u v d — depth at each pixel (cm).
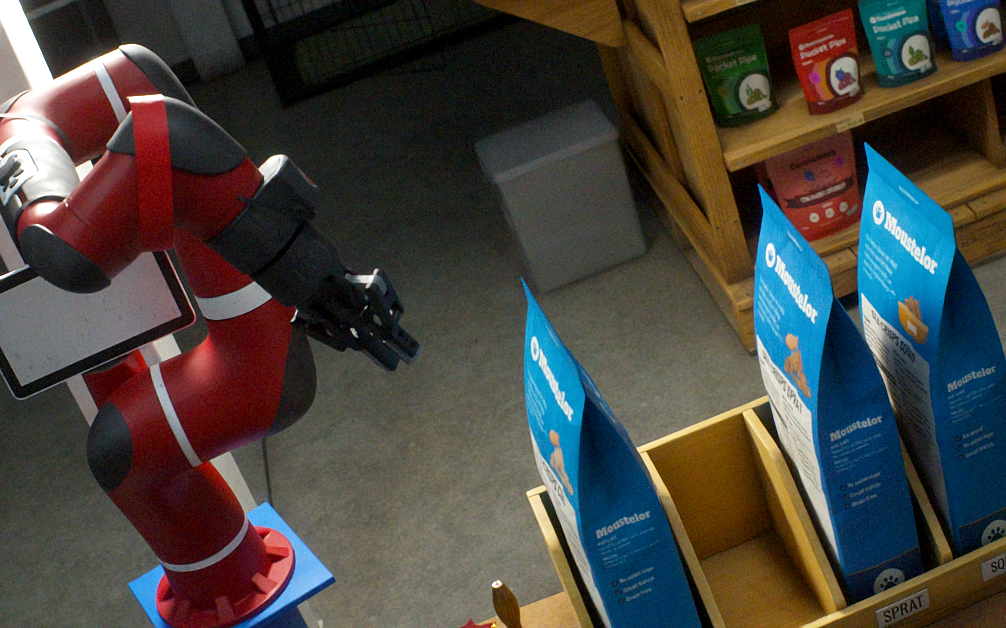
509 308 383.2
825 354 146.2
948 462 154.3
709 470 173.0
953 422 151.9
